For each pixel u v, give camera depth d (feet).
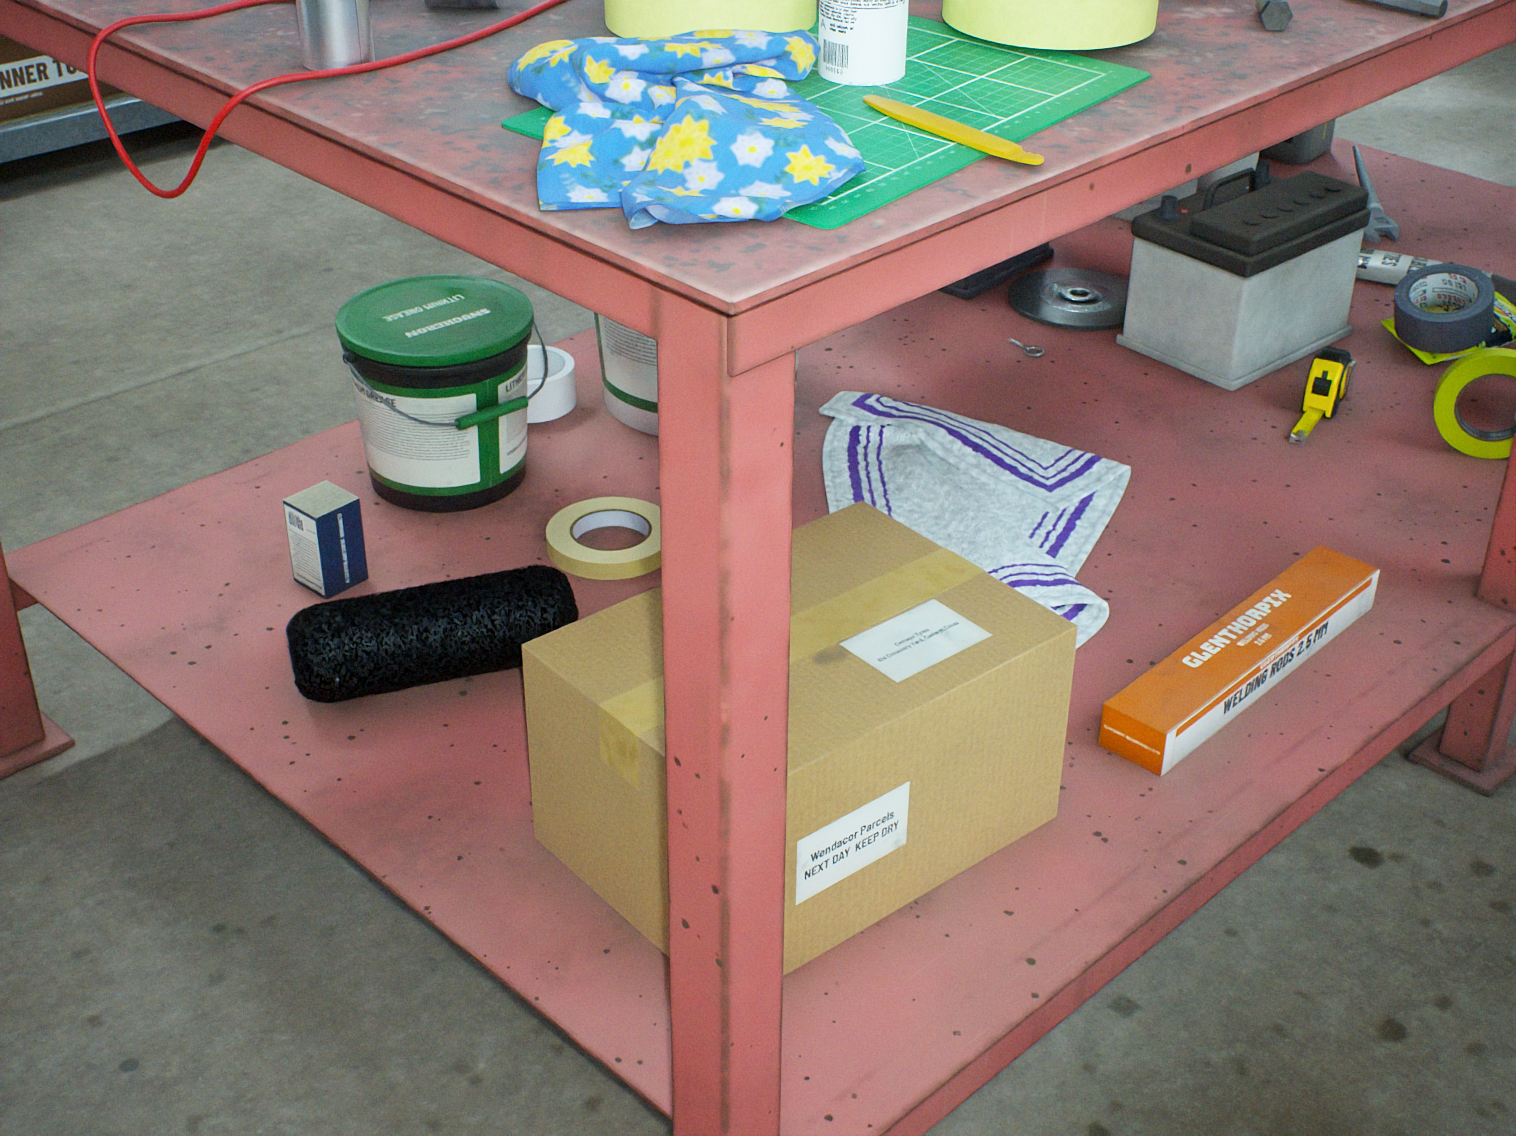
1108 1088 5.345
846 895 4.799
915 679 4.763
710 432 3.073
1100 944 4.879
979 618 4.994
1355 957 5.791
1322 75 3.707
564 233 2.987
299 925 5.859
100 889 5.986
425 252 10.190
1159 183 3.630
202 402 8.729
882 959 4.825
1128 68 3.652
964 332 7.899
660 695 4.693
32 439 8.420
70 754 6.554
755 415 3.085
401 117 3.401
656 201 2.933
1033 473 6.851
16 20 4.316
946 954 4.843
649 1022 4.636
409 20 3.886
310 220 10.543
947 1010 4.680
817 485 6.827
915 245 3.176
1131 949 4.976
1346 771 5.585
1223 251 7.269
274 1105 5.262
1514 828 6.305
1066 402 7.385
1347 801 6.414
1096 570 6.372
